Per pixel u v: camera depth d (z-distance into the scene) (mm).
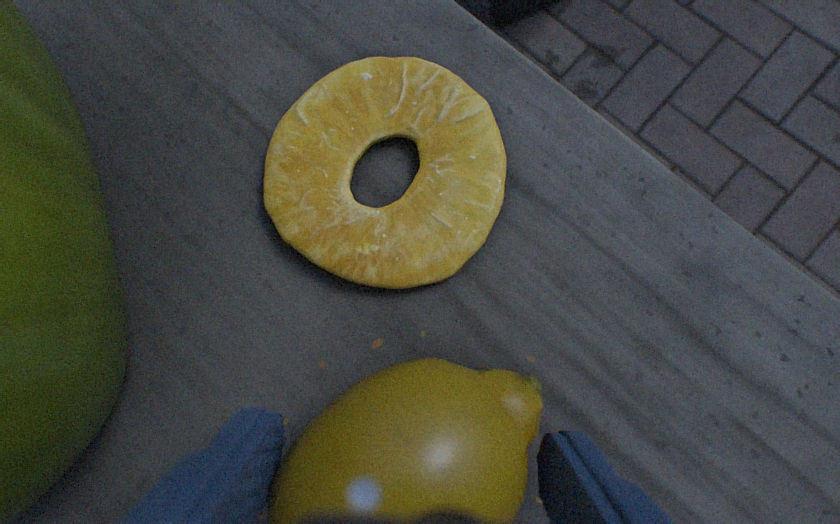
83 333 93
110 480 130
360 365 132
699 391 126
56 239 85
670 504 122
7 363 74
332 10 152
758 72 1005
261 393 132
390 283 129
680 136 987
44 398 84
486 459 87
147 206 143
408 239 130
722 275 131
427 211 132
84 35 155
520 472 91
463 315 133
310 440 92
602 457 94
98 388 103
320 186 134
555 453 99
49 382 84
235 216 141
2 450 78
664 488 123
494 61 146
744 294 130
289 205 133
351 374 132
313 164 135
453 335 132
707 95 1000
